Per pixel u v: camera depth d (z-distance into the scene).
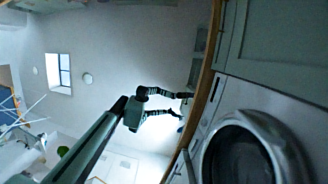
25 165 2.024
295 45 0.137
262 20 0.225
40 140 1.276
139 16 1.812
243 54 0.318
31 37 2.605
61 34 2.322
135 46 1.995
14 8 1.599
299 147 0.120
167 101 2.143
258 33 0.245
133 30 1.916
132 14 1.830
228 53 0.404
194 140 0.606
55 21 2.263
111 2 1.848
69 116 3.032
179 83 1.980
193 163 0.584
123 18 1.891
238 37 0.336
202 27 1.284
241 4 0.303
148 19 1.790
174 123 2.240
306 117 0.117
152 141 2.524
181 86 1.985
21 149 2.131
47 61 2.725
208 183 0.360
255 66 0.255
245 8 0.285
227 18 0.413
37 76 2.955
